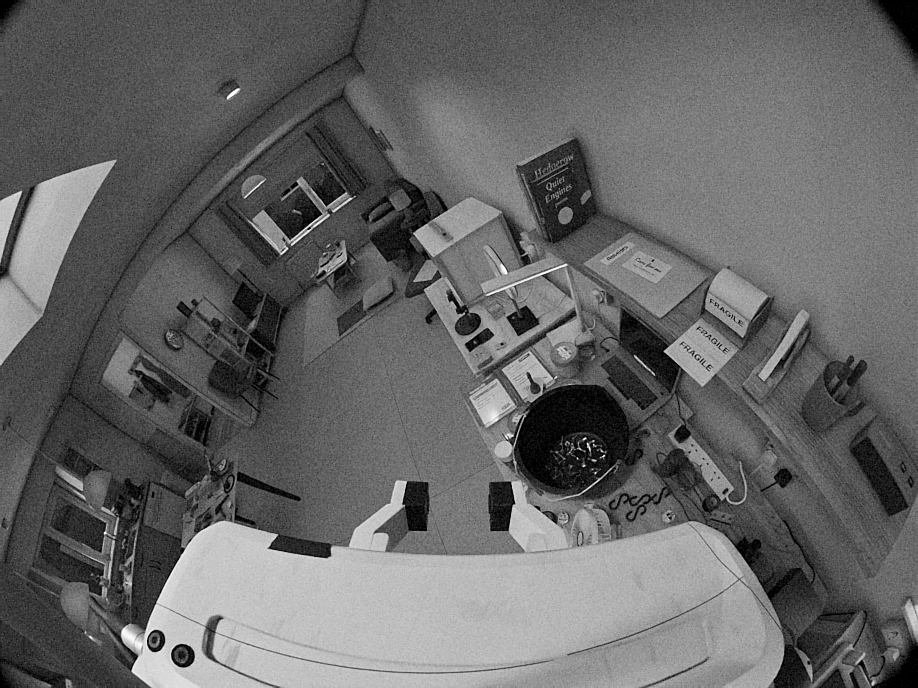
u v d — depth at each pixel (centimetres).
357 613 6.4
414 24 81.5
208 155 166.1
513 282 103.4
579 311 119.1
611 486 88.3
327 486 241.4
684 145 40.0
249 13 46.8
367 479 227.9
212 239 428.6
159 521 235.0
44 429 142.9
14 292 48.2
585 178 75.2
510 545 153.4
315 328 428.4
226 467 187.7
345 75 182.8
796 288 32.0
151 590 167.1
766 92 17.6
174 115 73.1
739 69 18.8
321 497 236.7
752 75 17.6
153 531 219.4
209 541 7.8
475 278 166.8
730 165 33.2
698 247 53.8
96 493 95.1
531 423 93.6
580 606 6.3
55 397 154.0
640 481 84.1
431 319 311.0
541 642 5.5
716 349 44.2
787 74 12.3
